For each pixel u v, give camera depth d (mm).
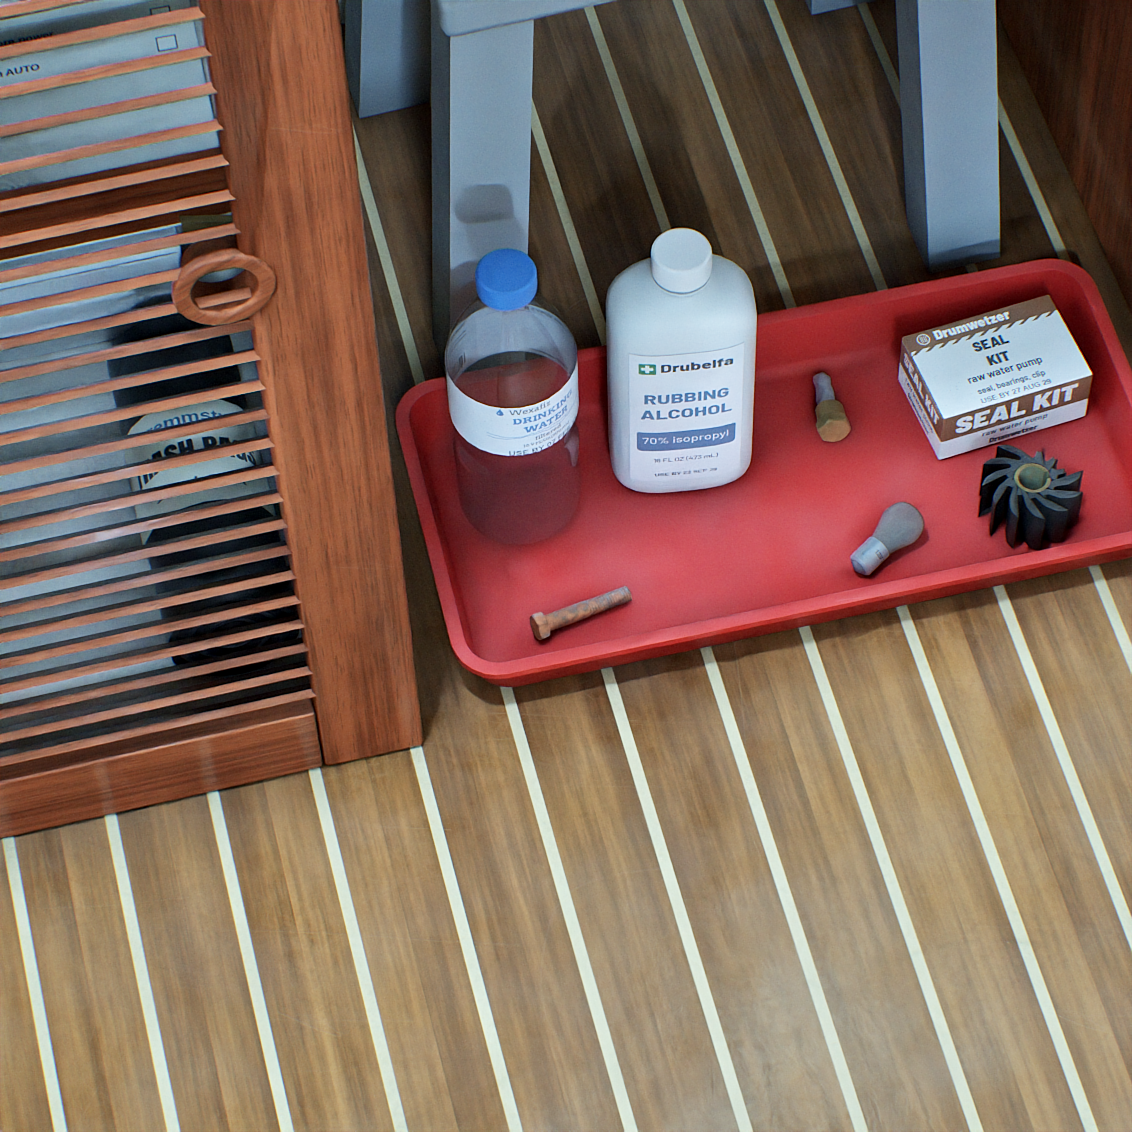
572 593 1814
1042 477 1817
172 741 1702
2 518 1836
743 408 1791
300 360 1466
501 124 1746
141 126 1484
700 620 1802
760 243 1953
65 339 1893
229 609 1618
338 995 1681
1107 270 1935
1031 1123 1630
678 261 1703
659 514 1842
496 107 1735
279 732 1716
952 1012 1666
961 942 1688
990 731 1759
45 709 1765
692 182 1982
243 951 1696
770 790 1742
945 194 1887
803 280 1937
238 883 1719
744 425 1805
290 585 1760
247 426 1803
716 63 2036
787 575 1817
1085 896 1701
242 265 1400
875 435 1869
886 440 1867
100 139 1481
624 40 2049
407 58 1981
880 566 1819
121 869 1725
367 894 1713
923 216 1907
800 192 1975
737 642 1795
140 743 1702
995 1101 1637
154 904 1713
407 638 1672
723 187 1979
